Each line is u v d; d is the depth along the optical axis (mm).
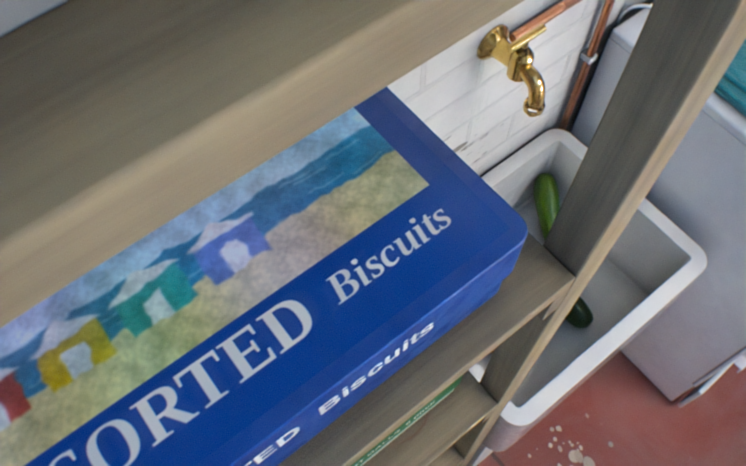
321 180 401
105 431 332
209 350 351
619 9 1108
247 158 115
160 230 386
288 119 115
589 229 415
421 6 116
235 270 373
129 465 324
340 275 370
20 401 340
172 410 336
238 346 352
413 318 358
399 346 368
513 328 444
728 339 1305
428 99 909
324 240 381
